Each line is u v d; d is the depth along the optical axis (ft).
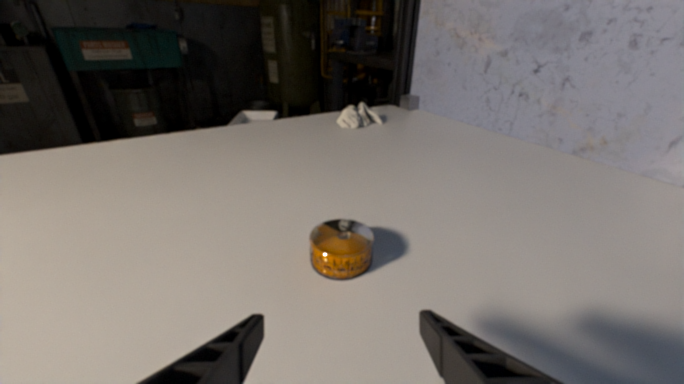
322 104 13.029
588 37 1.705
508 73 2.110
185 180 1.435
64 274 0.888
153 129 9.405
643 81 1.566
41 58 7.166
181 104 10.651
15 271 0.892
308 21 10.251
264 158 1.700
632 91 1.610
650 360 0.711
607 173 1.672
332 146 1.905
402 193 1.392
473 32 2.244
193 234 1.074
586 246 1.087
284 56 10.466
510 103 2.149
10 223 1.096
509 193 1.426
